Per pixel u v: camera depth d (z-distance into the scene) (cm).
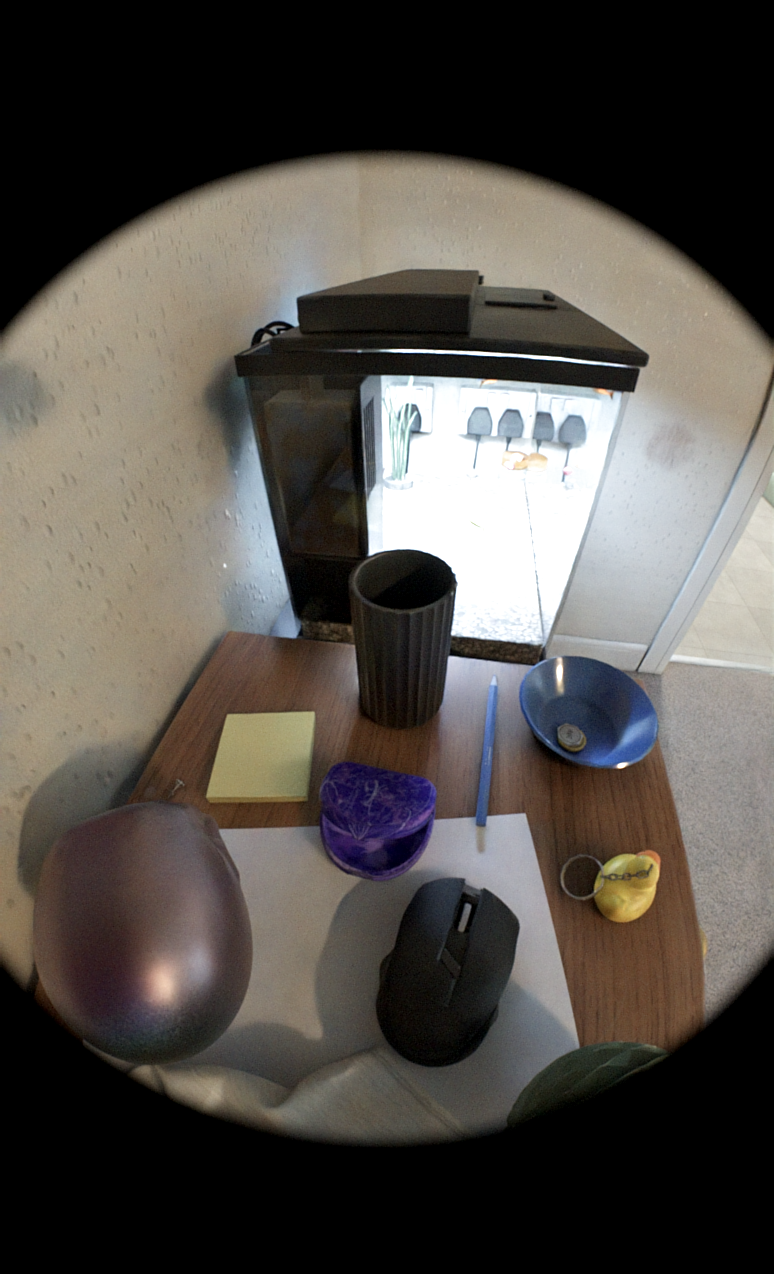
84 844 17.7
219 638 47.5
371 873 27.0
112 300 25.4
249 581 53.0
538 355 27.9
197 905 17.5
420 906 24.8
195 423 37.9
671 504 103.8
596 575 123.1
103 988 14.0
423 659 30.3
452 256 77.0
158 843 18.5
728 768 117.0
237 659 42.6
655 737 30.9
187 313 33.6
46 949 14.7
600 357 27.1
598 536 114.5
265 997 23.2
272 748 34.3
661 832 29.4
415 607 35.2
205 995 15.9
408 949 22.4
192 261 32.4
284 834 30.3
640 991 22.5
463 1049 19.5
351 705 38.3
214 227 33.8
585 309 79.0
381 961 24.6
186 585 40.3
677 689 138.4
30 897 24.8
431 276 46.7
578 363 27.8
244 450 47.6
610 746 34.1
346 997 23.3
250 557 52.6
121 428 29.2
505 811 31.2
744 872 96.1
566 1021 21.8
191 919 16.9
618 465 100.2
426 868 28.5
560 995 22.8
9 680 23.1
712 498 100.2
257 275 43.4
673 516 105.9
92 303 23.8
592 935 25.1
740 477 93.4
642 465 98.9
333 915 26.5
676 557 113.7
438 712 37.5
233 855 29.3
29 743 24.8
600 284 75.0
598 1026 21.4
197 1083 18.3
